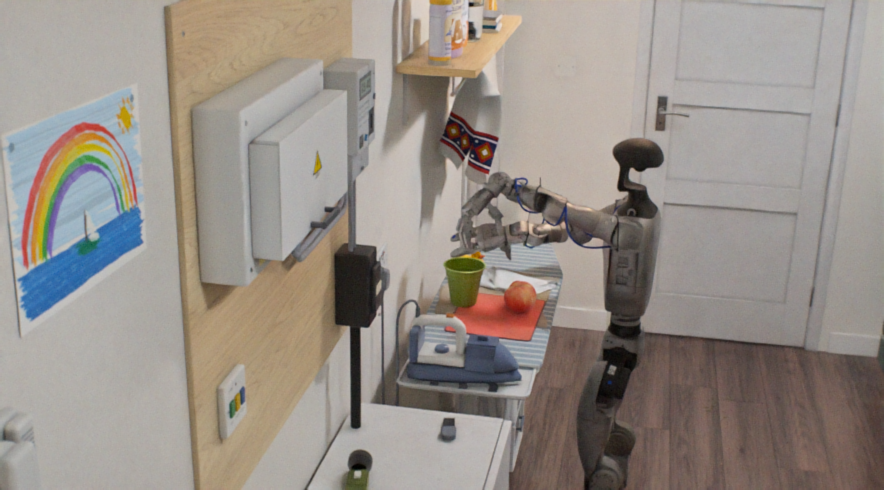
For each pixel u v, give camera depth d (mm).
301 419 2148
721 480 3807
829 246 4634
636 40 4524
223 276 1538
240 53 1629
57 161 1156
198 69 1481
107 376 1317
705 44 4490
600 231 2868
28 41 1084
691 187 4684
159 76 1390
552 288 3126
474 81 3071
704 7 4443
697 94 4550
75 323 1229
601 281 4901
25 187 1100
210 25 1508
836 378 4557
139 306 1390
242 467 1792
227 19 1566
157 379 1462
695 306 4856
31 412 1149
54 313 1176
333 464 2250
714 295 4836
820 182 4569
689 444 4035
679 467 3884
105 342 1305
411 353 2589
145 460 1444
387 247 2733
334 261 2246
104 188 1267
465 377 2584
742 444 4040
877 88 4397
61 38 1146
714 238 4752
